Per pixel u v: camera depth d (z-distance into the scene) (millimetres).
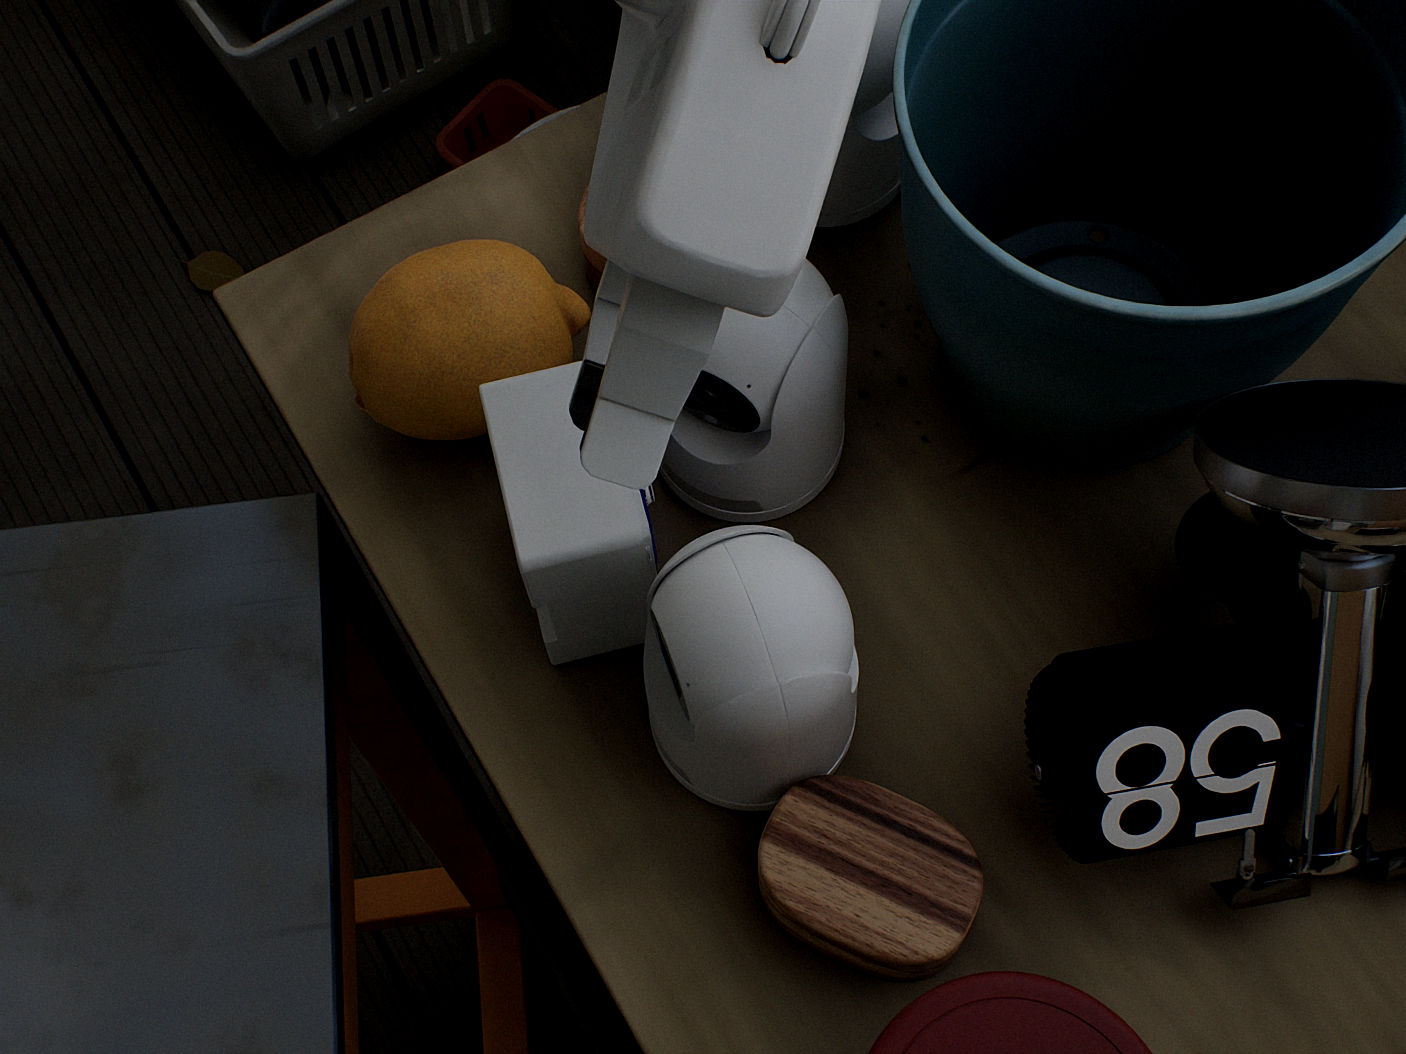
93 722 751
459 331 678
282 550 779
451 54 1832
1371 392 616
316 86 1743
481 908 1387
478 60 1868
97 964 712
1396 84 622
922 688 687
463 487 728
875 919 617
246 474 1695
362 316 697
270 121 1769
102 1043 700
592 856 666
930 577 705
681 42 348
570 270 767
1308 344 621
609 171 477
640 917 657
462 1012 1492
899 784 673
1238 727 597
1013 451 726
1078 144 732
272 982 706
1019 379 632
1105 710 583
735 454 671
